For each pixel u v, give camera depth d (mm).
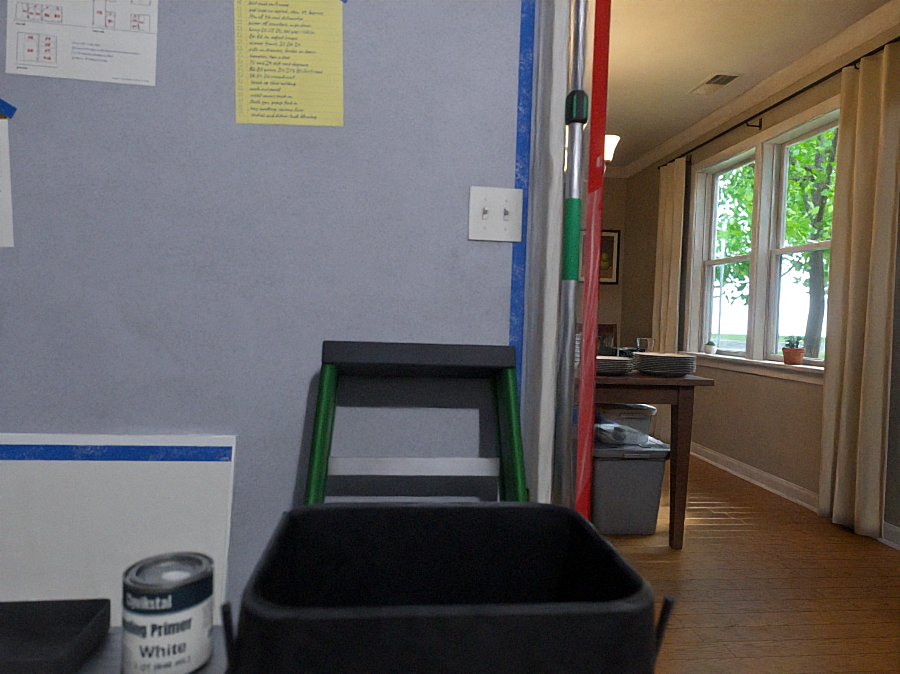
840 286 2857
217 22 1166
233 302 1189
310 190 1197
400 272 1222
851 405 2760
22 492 1122
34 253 1146
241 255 1187
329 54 1189
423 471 1145
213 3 1164
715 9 2759
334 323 1212
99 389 1168
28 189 1141
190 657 729
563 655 541
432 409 1240
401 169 1215
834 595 2116
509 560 838
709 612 1961
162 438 1165
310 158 1195
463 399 1246
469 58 1221
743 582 2199
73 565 1112
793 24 2872
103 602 829
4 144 1132
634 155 5206
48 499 1125
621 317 5746
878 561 2440
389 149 1211
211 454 1170
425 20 1208
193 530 1144
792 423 3297
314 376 1212
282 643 515
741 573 2278
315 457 1024
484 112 1228
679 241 4483
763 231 3643
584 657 543
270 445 1207
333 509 812
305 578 783
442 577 827
